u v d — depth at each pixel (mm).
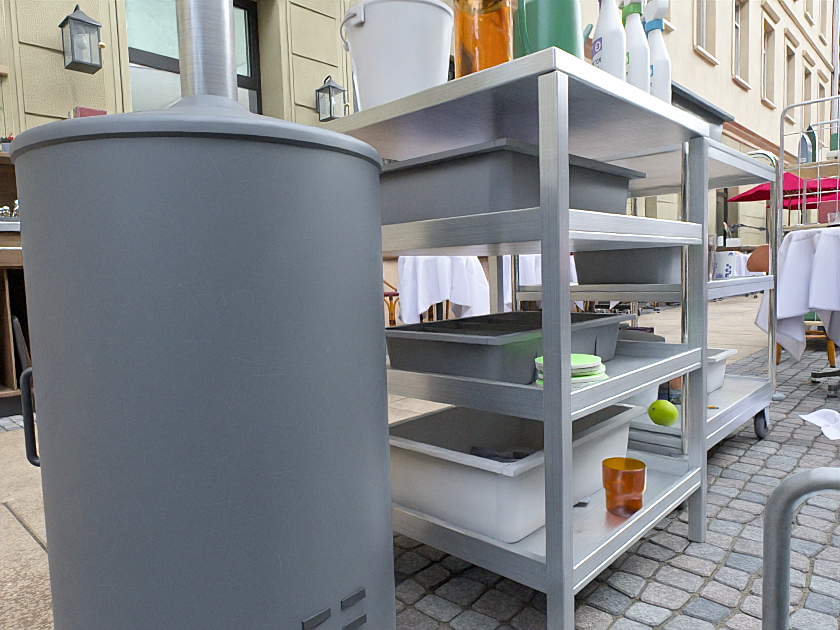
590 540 988
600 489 1213
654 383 1039
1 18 3107
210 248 542
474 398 915
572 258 6287
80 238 542
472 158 946
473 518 1016
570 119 1018
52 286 562
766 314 2847
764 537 527
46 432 598
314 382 600
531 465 954
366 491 668
